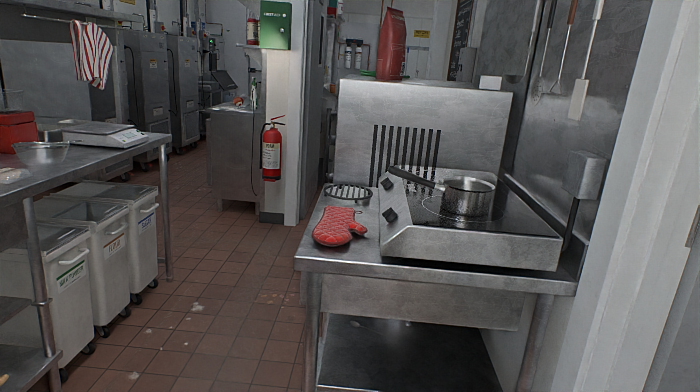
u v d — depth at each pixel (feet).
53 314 5.572
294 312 8.021
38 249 5.006
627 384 3.300
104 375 6.161
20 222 4.742
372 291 3.807
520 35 5.491
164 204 8.206
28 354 5.416
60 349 5.762
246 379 6.293
